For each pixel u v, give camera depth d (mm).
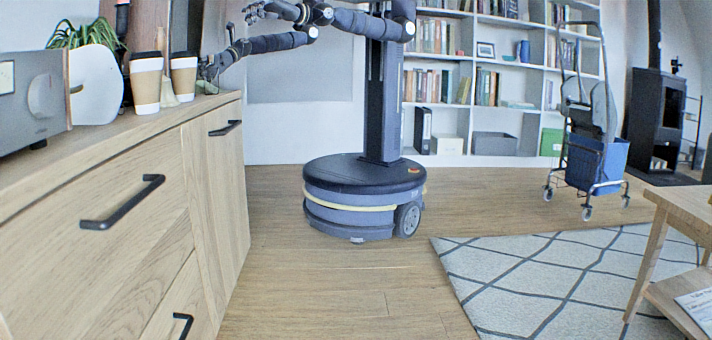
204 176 716
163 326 469
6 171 223
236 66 2299
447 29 2411
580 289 1084
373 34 1102
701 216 589
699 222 582
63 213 263
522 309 1018
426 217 1743
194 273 632
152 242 466
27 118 262
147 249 448
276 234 1534
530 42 2611
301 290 1152
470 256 1356
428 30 2352
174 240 549
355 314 1042
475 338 923
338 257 1369
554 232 1538
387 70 1491
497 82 2510
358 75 2440
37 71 270
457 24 2590
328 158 1707
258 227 1591
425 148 2584
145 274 435
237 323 964
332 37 2355
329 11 980
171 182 546
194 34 2480
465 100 2607
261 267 1273
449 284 1195
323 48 2368
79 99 447
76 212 286
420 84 2451
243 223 1064
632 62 2782
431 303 1094
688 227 657
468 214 1780
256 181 2204
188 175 624
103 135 372
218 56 1132
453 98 2759
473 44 2377
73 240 277
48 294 224
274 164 2575
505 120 2840
